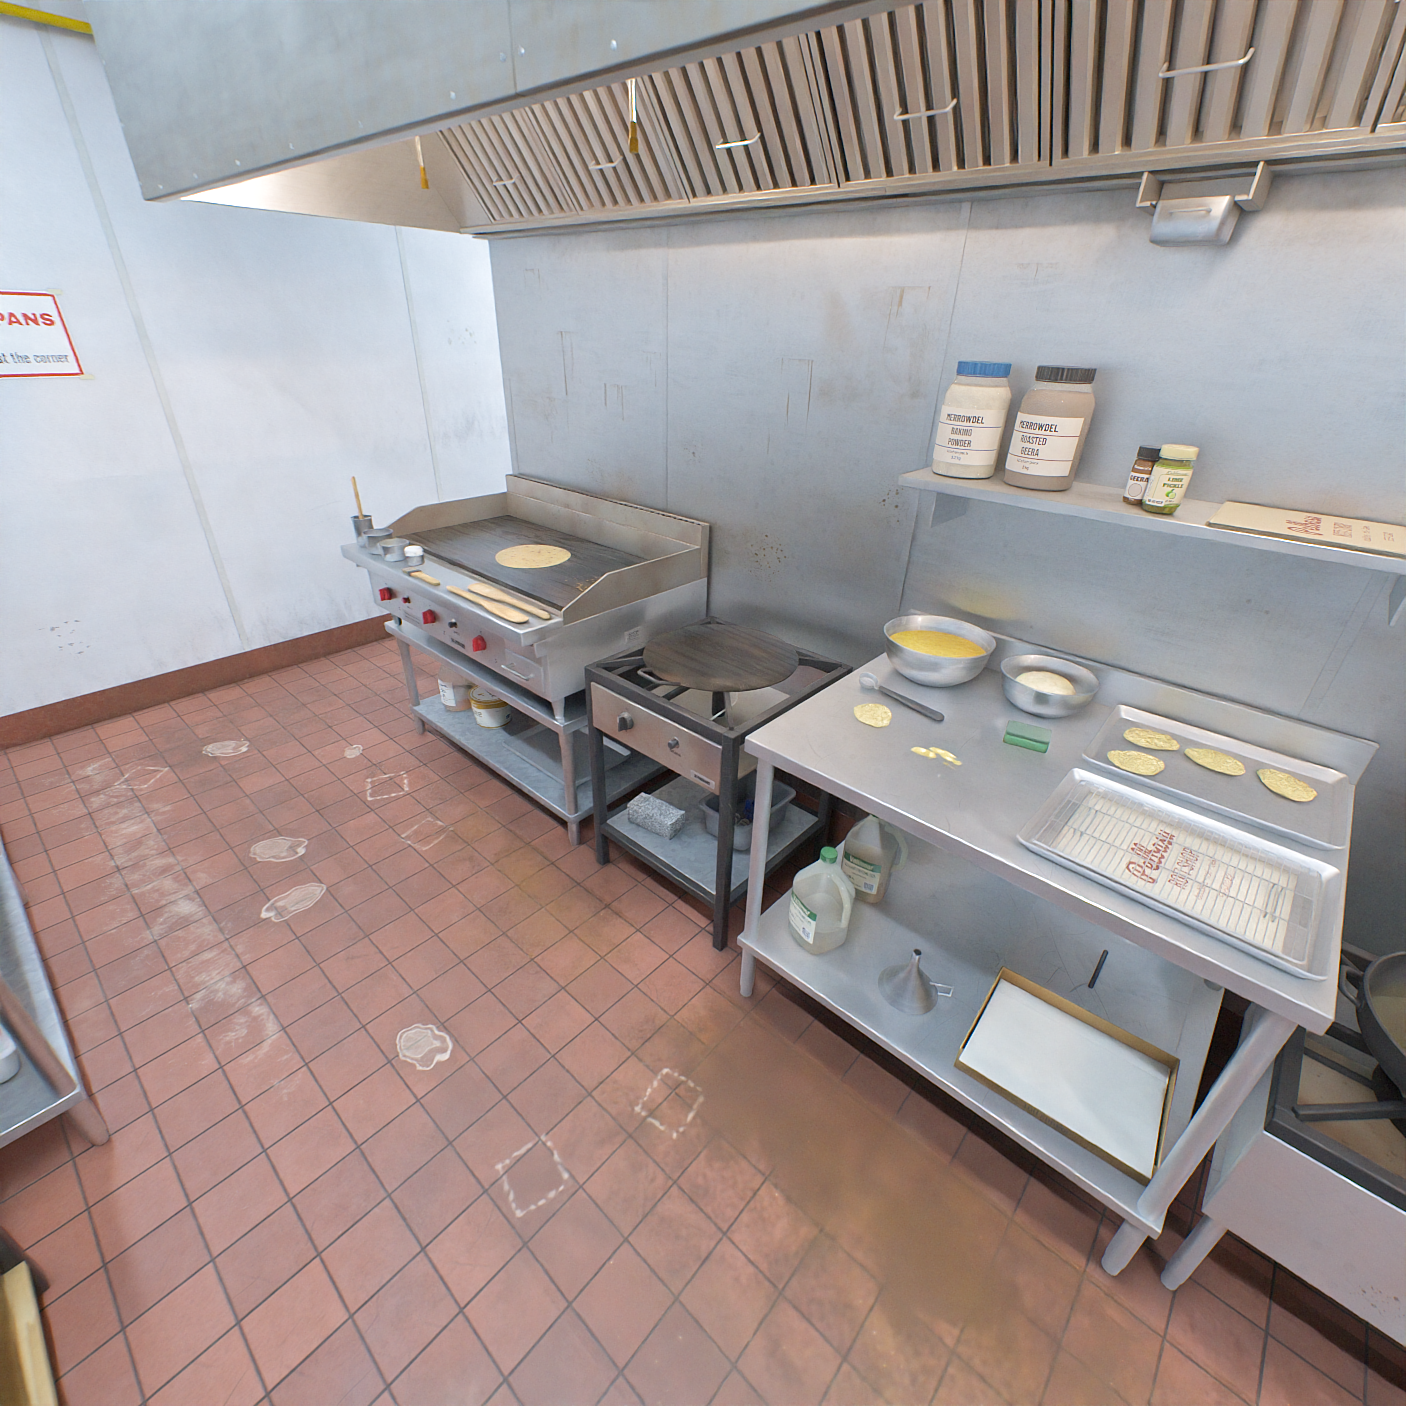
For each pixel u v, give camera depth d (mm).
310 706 3416
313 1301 1367
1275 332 1331
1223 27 1084
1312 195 1238
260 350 3202
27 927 1915
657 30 759
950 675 1742
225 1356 1292
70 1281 1384
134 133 1854
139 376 2920
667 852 2272
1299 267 1279
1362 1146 1379
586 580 2433
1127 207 1412
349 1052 1828
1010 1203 1554
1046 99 1284
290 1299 1369
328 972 2047
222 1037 1855
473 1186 1555
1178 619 1608
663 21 750
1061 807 1377
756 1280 1417
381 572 2521
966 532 1869
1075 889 1176
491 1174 1578
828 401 2006
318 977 2030
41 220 2567
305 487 3542
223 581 3412
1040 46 1238
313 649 3853
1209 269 1362
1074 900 1169
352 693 3544
